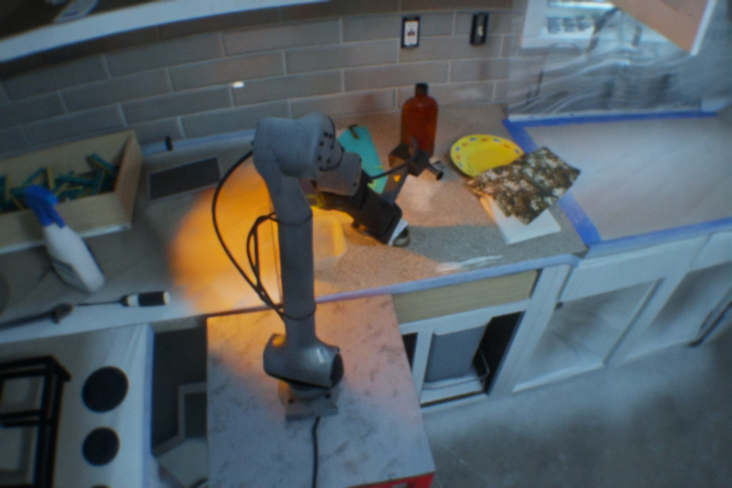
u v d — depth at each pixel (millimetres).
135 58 1135
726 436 1636
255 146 524
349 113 1417
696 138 1416
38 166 1181
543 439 1684
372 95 1388
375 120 1408
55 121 1192
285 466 738
